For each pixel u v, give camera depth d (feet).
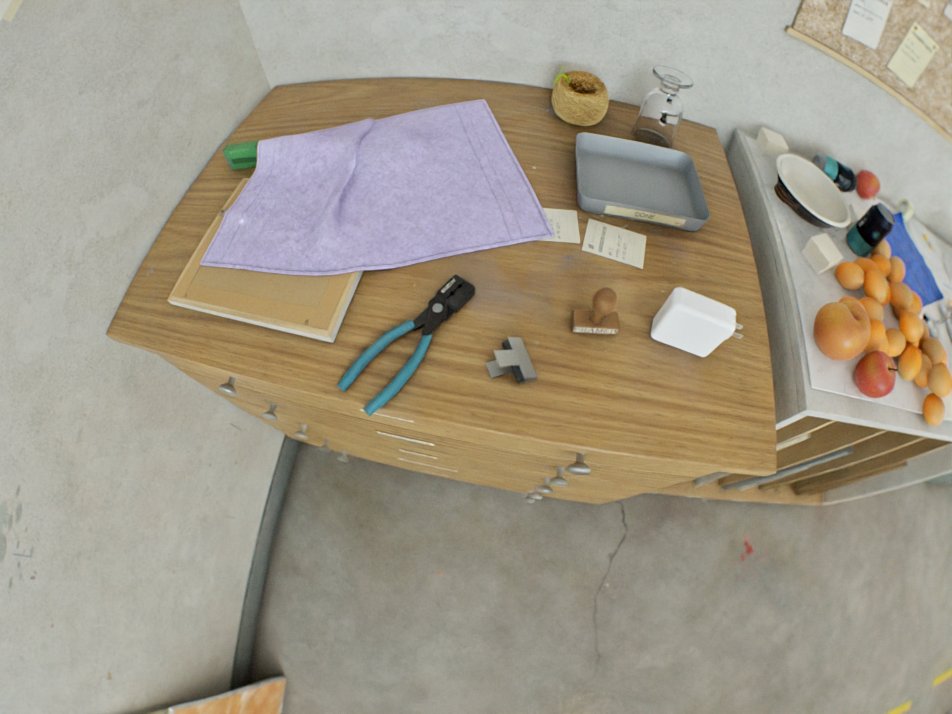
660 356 1.469
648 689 3.041
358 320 1.551
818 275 1.552
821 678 2.702
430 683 3.184
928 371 1.183
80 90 0.996
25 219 0.952
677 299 1.273
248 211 1.751
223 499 2.936
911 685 2.124
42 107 0.824
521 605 3.533
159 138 1.656
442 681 3.195
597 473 2.104
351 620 3.458
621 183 1.852
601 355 1.475
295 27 1.988
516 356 1.423
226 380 2.013
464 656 3.314
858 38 1.069
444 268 1.642
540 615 3.482
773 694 2.760
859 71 1.242
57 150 1.012
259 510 3.545
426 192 1.819
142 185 1.654
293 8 1.844
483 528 3.870
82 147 1.156
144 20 1.146
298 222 1.717
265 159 1.883
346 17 1.930
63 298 1.289
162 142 1.691
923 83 0.995
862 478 2.524
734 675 2.973
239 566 3.173
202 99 1.868
